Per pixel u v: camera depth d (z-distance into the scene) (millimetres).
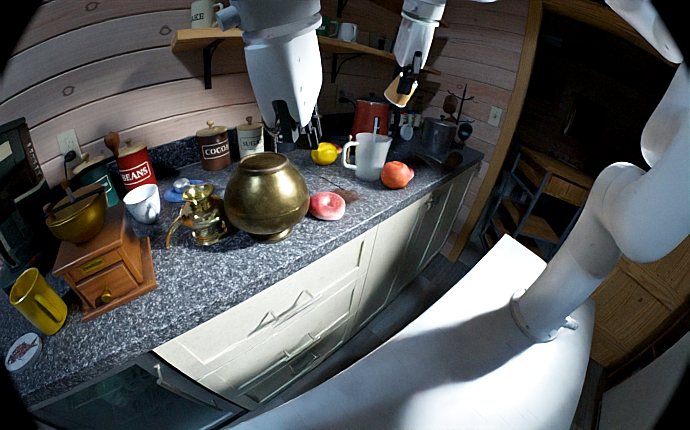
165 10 356
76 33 190
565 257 235
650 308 493
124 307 239
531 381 212
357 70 1006
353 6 771
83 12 168
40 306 122
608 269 173
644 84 835
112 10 236
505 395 204
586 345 238
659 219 79
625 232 117
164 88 496
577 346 242
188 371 331
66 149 322
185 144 627
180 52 470
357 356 1051
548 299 255
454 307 333
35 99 175
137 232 378
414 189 656
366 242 601
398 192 628
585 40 1055
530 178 1302
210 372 388
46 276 206
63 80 230
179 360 303
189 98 575
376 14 873
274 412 190
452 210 1287
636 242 105
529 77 853
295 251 402
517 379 220
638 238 102
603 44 880
